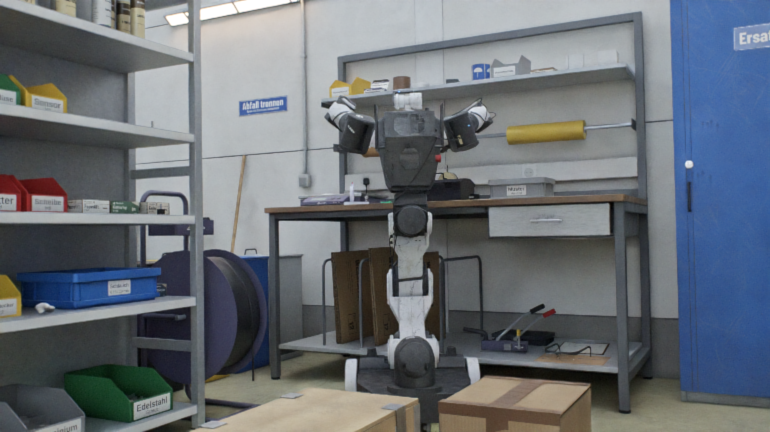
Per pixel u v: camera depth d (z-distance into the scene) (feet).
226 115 16.040
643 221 11.733
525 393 5.169
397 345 8.926
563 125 11.940
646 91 11.930
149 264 10.894
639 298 11.929
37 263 8.551
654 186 11.848
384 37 14.224
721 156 9.900
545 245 12.671
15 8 6.975
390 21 14.168
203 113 16.350
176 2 9.427
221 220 16.059
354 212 11.493
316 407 4.752
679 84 10.164
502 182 11.802
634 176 11.811
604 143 12.230
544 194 11.545
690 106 10.093
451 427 4.917
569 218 9.852
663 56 11.816
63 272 8.649
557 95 12.615
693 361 10.023
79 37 7.972
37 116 7.158
